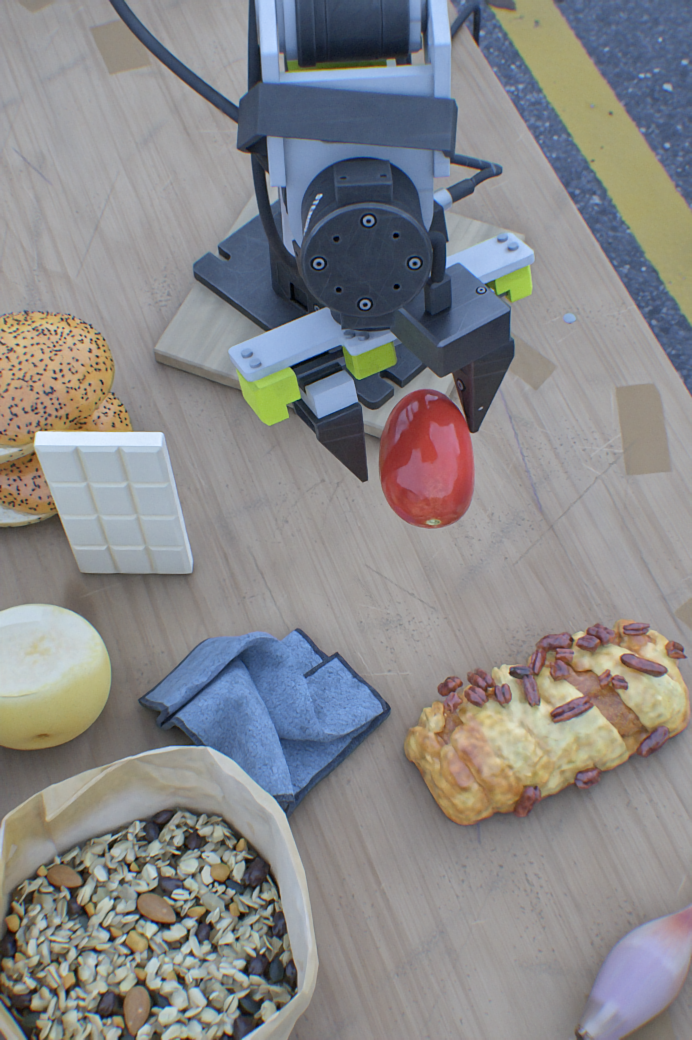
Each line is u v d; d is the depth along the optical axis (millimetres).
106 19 1326
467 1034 873
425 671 993
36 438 897
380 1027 876
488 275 820
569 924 905
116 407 1066
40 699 906
